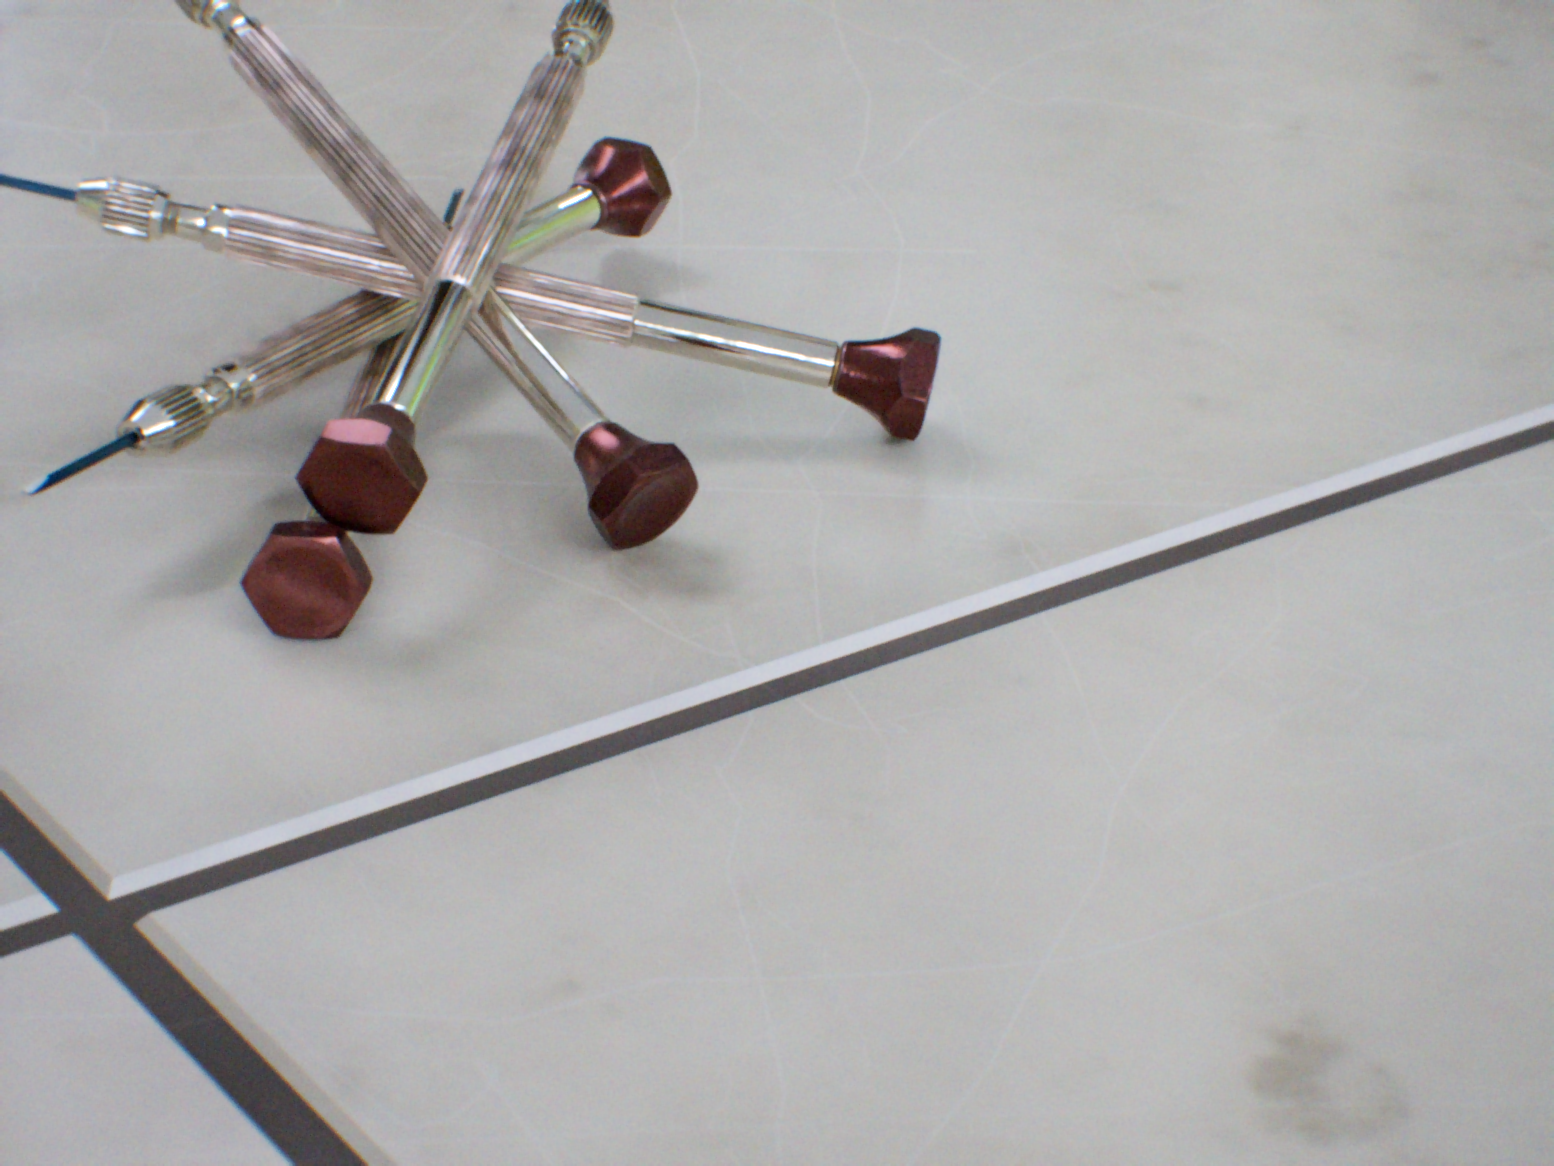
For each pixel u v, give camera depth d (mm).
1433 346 380
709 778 298
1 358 367
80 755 298
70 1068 259
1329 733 307
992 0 477
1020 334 380
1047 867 287
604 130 430
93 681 309
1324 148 432
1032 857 288
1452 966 276
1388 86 452
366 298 352
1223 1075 263
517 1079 259
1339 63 459
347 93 438
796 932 278
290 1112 257
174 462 347
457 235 338
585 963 273
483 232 339
